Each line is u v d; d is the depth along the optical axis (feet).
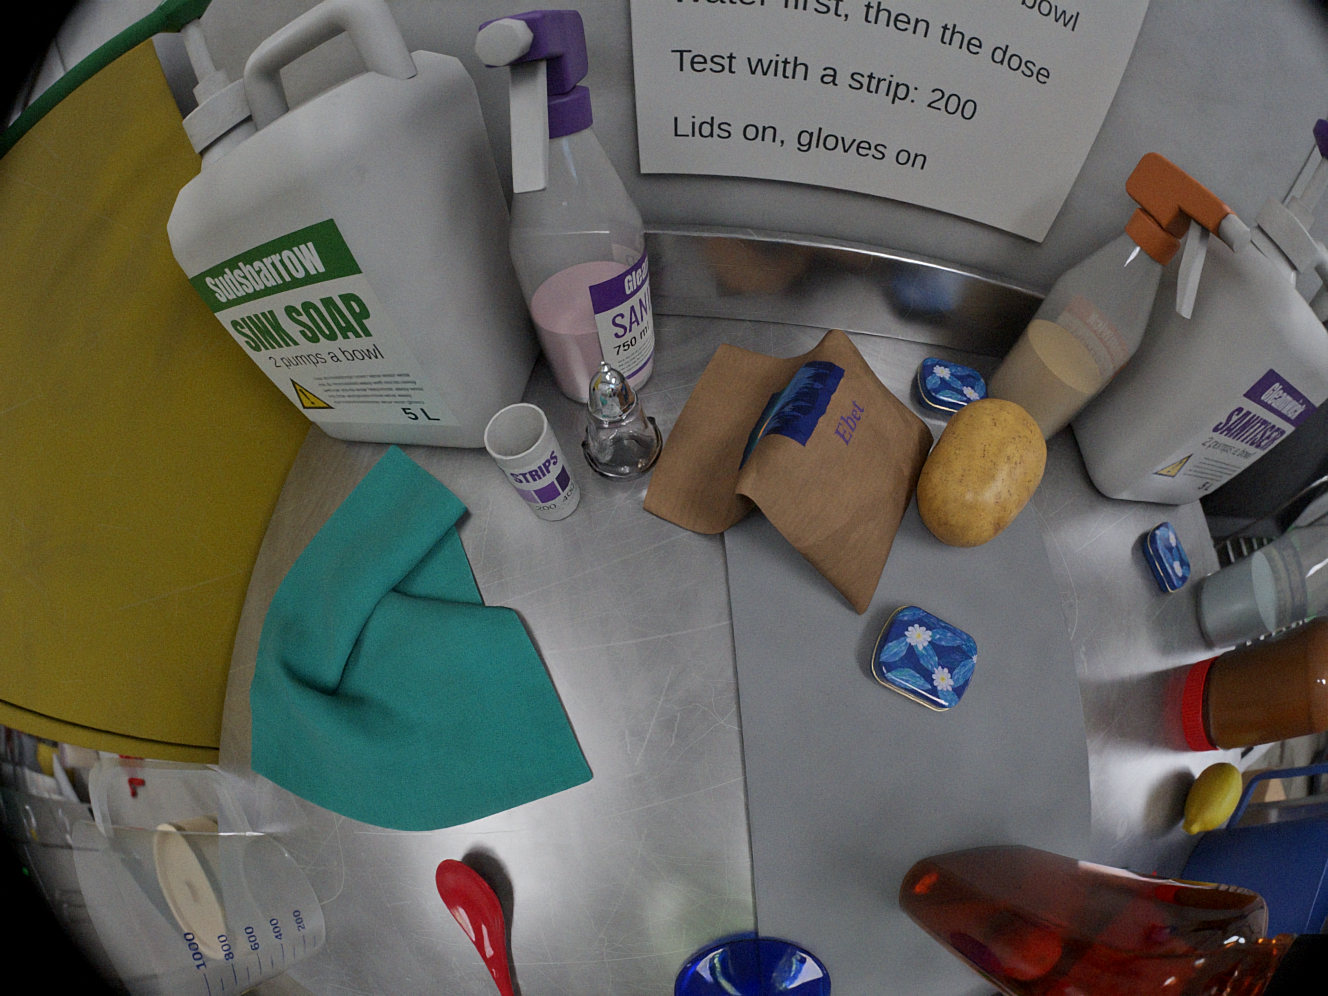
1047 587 0.761
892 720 0.653
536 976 0.404
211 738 0.588
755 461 0.687
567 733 0.645
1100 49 0.321
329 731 0.519
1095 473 0.873
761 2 0.455
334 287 0.473
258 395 0.893
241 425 0.837
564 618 0.752
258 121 0.307
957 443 0.713
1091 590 0.766
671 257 0.958
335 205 0.362
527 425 0.723
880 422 0.782
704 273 0.994
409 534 0.758
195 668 0.603
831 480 0.704
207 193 0.280
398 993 0.310
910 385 1.033
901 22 0.441
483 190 0.625
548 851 0.545
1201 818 0.352
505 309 0.810
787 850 0.548
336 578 0.704
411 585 0.753
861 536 0.710
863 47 0.504
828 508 0.697
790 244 0.898
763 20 0.487
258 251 0.383
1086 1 0.248
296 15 0.291
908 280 0.934
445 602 0.718
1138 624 0.713
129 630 0.399
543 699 0.667
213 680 0.660
